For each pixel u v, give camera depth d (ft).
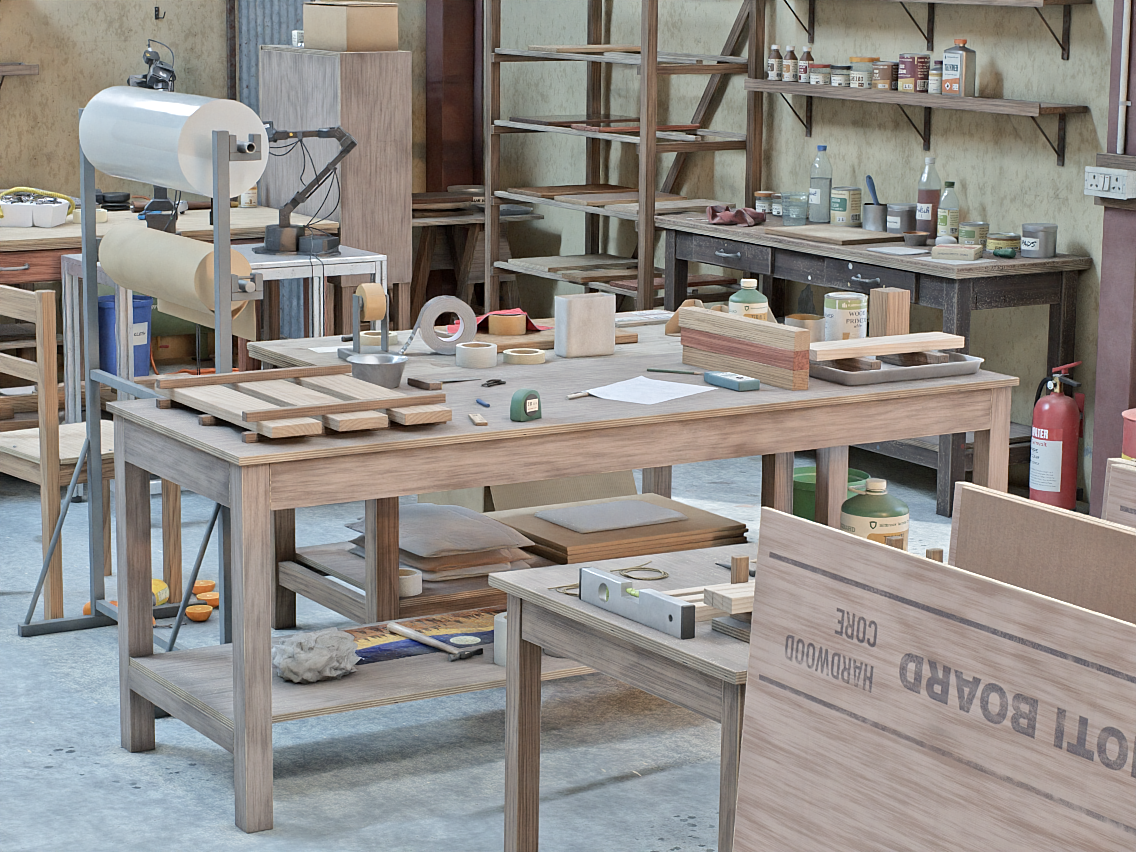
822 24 31.107
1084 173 27.488
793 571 7.922
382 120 29.044
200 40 36.260
